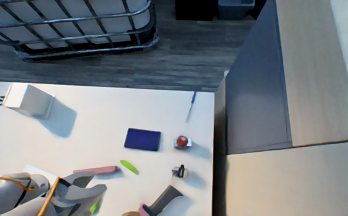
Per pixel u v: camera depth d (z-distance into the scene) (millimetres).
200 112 732
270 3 432
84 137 717
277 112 361
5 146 717
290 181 291
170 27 2003
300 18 308
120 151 694
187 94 760
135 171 658
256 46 502
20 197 586
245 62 588
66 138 718
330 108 230
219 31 1961
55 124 739
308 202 247
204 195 634
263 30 462
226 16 1963
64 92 784
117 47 1802
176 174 615
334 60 230
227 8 1820
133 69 1849
